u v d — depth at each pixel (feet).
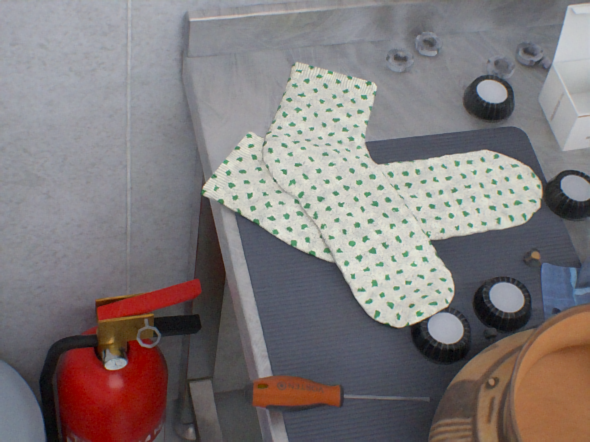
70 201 4.382
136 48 3.820
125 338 4.399
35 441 4.349
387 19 3.844
